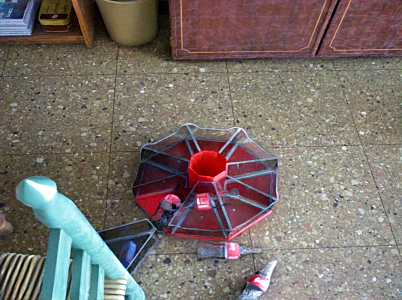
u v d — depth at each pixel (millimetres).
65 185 1279
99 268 580
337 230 1216
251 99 1502
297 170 1332
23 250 1158
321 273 1142
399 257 1174
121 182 1290
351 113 1476
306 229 1216
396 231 1219
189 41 1418
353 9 1317
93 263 574
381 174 1332
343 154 1373
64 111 1447
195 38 1406
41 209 370
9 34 1560
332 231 1214
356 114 1474
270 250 1176
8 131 1392
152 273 1130
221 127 1425
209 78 1557
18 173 1299
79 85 1519
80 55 1610
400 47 1500
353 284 1127
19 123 1412
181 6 1272
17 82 1520
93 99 1482
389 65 1622
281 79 1563
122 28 1547
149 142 1381
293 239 1197
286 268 1147
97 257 549
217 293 1104
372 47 1492
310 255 1170
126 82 1534
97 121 1426
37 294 684
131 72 1564
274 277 1132
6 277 698
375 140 1409
